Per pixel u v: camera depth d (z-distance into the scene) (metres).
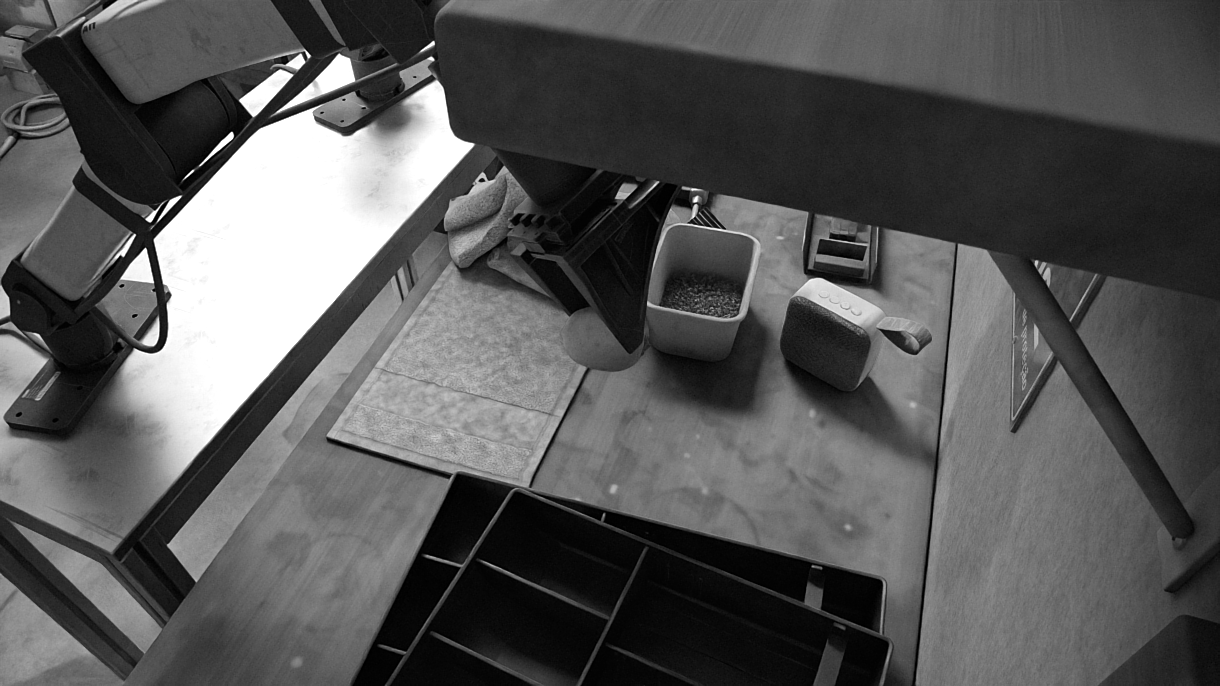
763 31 0.110
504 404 0.763
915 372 0.794
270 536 0.674
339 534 0.676
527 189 0.499
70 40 0.487
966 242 0.111
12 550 0.970
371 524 0.682
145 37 0.490
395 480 0.712
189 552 1.601
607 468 0.720
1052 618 0.368
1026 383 0.498
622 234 0.496
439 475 0.715
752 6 0.115
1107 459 0.352
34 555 0.994
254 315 0.867
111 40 0.491
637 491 0.704
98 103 0.512
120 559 0.687
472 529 0.667
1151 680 0.230
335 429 0.744
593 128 0.119
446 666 0.532
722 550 0.618
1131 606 0.295
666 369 0.798
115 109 0.513
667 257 0.849
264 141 1.091
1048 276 0.508
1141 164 0.095
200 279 0.906
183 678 0.594
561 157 0.125
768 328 0.835
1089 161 0.097
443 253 0.915
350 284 0.901
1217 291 0.103
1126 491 0.325
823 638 0.533
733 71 0.106
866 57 0.106
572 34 0.111
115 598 1.534
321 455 0.730
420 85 1.179
